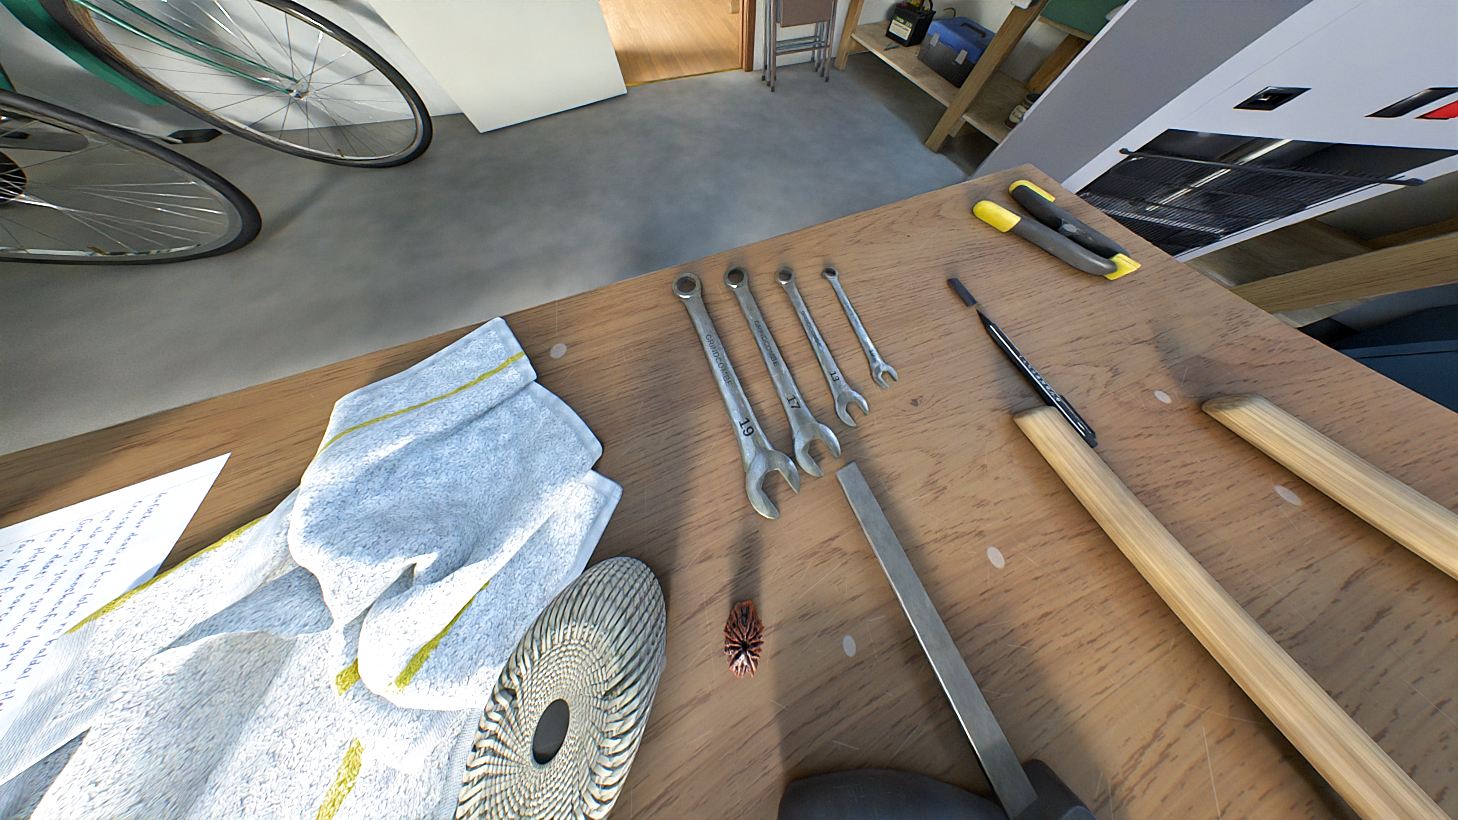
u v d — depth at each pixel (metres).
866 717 0.185
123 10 1.281
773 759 0.178
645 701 0.150
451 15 1.326
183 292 1.124
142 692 0.162
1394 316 1.096
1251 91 0.439
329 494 0.192
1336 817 0.187
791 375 0.287
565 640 0.150
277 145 1.333
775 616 0.203
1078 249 0.350
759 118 1.828
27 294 1.116
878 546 0.212
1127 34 0.577
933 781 0.171
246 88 1.484
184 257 1.180
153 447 0.255
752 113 1.856
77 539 0.230
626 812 0.171
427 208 1.363
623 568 0.187
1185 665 0.205
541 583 0.202
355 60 1.497
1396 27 0.385
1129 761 0.186
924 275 0.353
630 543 0.220
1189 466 0.259
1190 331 0.323
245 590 0.200
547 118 1.772
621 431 0.258
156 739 0.164
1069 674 0.198
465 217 1.340
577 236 1.297
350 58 1.488
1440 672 0.215
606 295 0.329
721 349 0.291
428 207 1.367
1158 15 0.536
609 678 0.145
